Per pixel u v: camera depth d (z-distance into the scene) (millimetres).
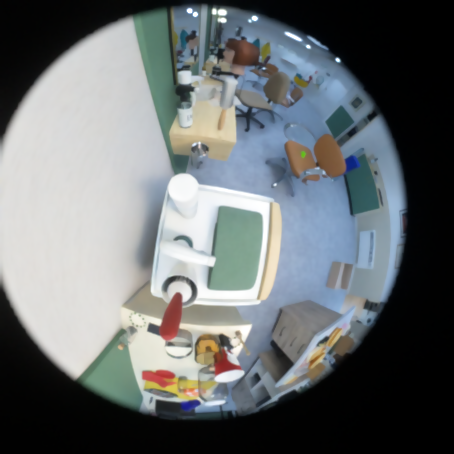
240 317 330
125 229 323
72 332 72
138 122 262
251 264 319
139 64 133
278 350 761
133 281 384
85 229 168
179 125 483
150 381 168
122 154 245
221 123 429
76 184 135
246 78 1980
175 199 185
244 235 337
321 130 1732
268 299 1080
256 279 316
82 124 106
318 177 881
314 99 1805
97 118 130
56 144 75
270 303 1069
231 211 363
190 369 217
